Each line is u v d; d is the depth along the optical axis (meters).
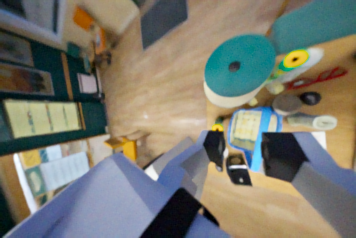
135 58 1.843
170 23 1.284
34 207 1.818
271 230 0.953
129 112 2.253
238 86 0.147
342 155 0.262
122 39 2.014
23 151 1.621
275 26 0.468
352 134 0.247
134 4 1.503
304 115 0.267
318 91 0.273
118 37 2.096
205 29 1.047
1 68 1.564
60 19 1.662
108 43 2.269
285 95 0.289
